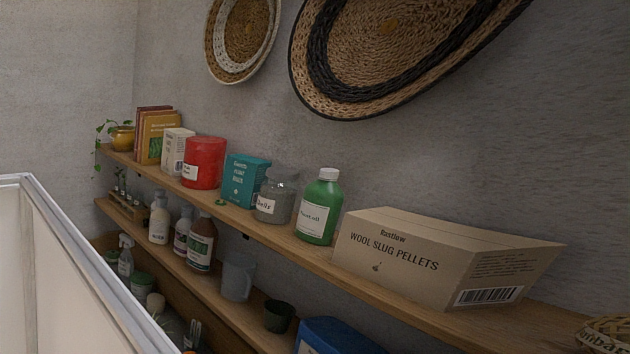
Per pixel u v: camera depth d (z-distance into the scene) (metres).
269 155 1.155
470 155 0.760
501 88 0.734
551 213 0.712
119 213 1.846
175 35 1.531
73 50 1.777
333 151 0.968
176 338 1.553
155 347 0.423
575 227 0.702
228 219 1.067
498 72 0.737
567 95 0.697
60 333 0.892
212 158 1.223
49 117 1.857
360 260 0.778
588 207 0.693
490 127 0.742
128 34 1.816
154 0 1.645
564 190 0.703
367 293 0.734
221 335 1.430
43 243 0.953
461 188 0.772
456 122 0.771
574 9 0.699
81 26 1.749
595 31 0.688
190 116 1.495
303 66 0.974
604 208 0.687
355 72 0.897
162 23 1.607
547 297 0.730
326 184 0.868
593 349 0.611
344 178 0.949
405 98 0.775
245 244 1.292
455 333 0.642
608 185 0.683
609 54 0.681
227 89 1.290
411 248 0.702
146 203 1.904
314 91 0.956
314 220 0.891
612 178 0.681
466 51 0.722
